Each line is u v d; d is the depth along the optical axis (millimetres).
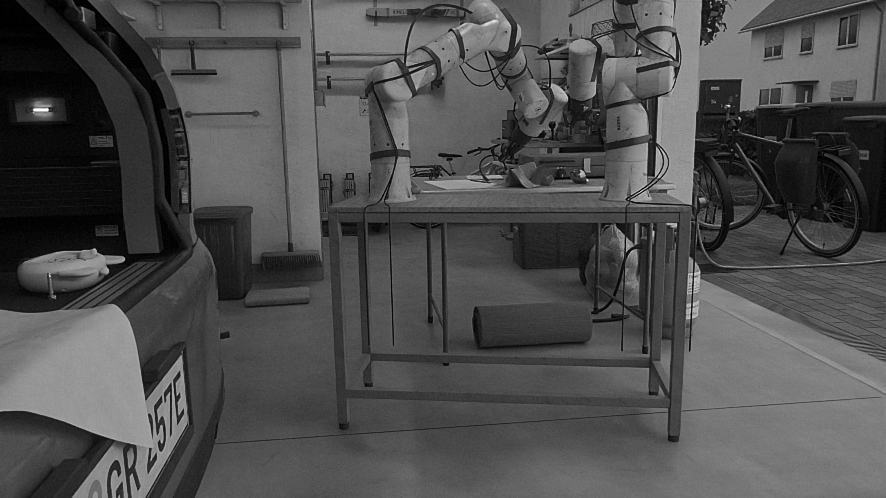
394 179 2137
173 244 1466
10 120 1201
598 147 5051
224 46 3929
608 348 2905
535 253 4450
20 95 1196
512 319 2867
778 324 3201
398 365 2742
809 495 1754
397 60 2017
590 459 1958
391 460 1971
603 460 1951
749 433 2103
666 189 2686
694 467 1904
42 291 965
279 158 4099
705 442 2049
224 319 3433
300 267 4232
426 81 2086
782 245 5162
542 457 1974
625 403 2050
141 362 797
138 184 1150
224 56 3957
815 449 1995
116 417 677
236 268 3771
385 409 2323
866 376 2546
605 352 2855
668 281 2954
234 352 2932
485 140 6640
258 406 2365
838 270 4298
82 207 1205
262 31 3958
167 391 857
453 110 6550
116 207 1213
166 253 1224
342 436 2127
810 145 4469
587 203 2032
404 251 5169
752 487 1796
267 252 4141
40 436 557
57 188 1195
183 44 3899
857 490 1774
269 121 4053
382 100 2116
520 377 2593
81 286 985
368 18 6302
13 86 1209
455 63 2107
